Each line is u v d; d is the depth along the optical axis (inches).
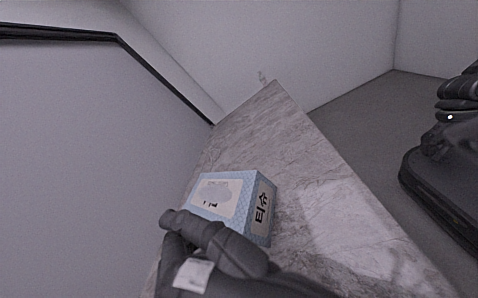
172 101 30.17
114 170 15.86
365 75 42.34
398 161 25.83
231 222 7.10
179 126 28.33
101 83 19.22
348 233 5.98
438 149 14.44
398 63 37.81
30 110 12.71
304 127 12.41
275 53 39.92
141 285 13.42
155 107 25.35
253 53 40.41
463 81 11.15
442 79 29.64
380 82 40.11
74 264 10.91
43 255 10.03
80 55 18.62
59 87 15.21
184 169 24.29
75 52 18.27
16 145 11.23
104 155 15.74
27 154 11.46
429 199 16.82
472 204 13.47
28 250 9.66
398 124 29.84
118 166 16.36
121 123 18.96
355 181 7.05
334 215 6.73
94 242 12.24
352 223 6.10
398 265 4.64
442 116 12.61
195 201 11.27
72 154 13.64
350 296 4.90
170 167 22.14
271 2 32.06
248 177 8.55
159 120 24.72
